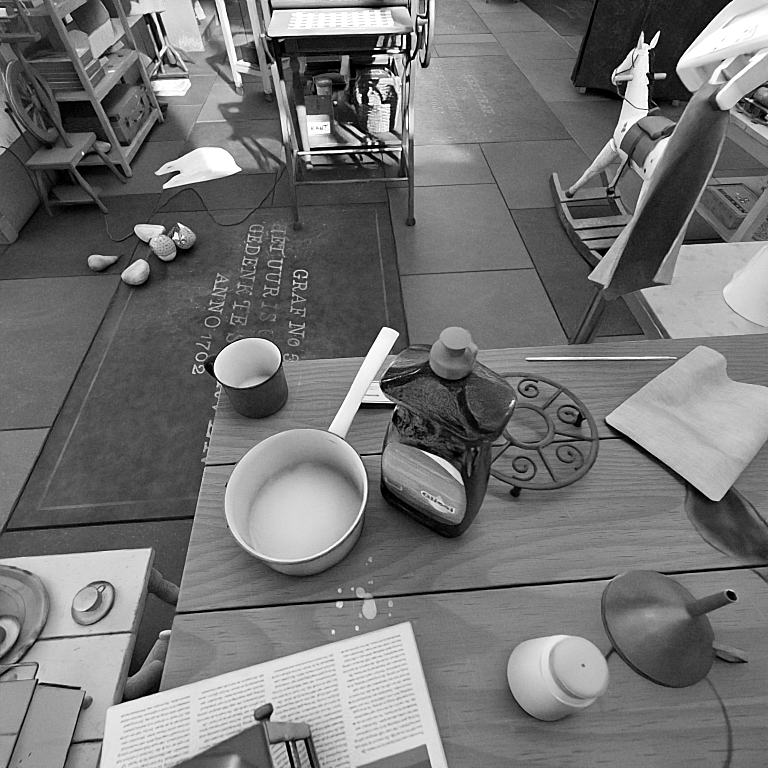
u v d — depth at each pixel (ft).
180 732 1.230
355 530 1.423
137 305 6.465
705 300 2.830
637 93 6.081
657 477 1.722
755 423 1.797
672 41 9.869
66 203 7.795
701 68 1.521
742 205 6.387
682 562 1.523
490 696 1.291
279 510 1.638
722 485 1.648
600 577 1.498
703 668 1.289
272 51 6.088
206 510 1.651
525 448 1.700
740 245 3.196
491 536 1.583
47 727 1.884
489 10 16.697
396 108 8.676
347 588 1.478
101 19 8.854
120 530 4.389
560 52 13.543
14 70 6.605
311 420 1.897
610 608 1.402
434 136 9.927
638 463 1.760
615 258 1.604
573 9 16.697
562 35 14.654
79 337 6.068
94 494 4.628
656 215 1.764
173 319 6.275
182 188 8.569
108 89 8.201
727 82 1.327
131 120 9.156
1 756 1.669
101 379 5.598
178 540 4.324
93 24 8.906
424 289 6.648
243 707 1.264
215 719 1.248
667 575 1.498
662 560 1.527
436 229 7.636
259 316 6.301
